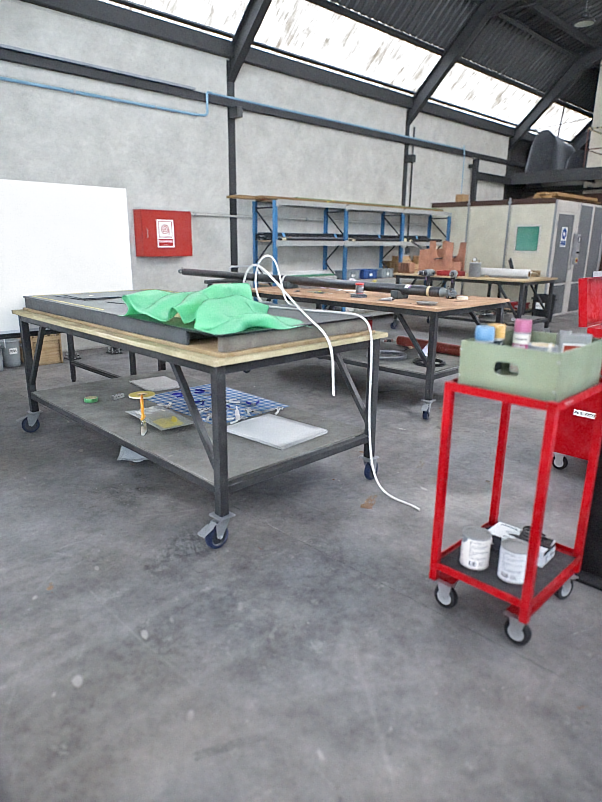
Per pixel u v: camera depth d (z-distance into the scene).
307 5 8.402
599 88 13.351
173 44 7.606
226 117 8.395
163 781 1.561
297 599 2.358
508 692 1.882
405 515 3.091
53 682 1.904
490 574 2.188
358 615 2.261
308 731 1.725
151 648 2.067
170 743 1.679
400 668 1.983
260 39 8.494
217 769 1.598
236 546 2.761
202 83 8.015
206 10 7.705
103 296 4.019
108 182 7.372
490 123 13.165
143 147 7.605
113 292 4.435
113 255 4.613
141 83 7.331
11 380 5.922
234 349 2.591
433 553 2.238
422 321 10.631
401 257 11.008
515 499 3.298
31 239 4.150
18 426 4.482
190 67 7.841
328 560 2.648
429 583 2.478
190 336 2.859
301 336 2.876
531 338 2.259
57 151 6.866
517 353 1.886
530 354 1.856
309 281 5.956
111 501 3.220
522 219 11.032
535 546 1.925
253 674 1.949
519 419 4.793
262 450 3.119
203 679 1.924
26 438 4.216
